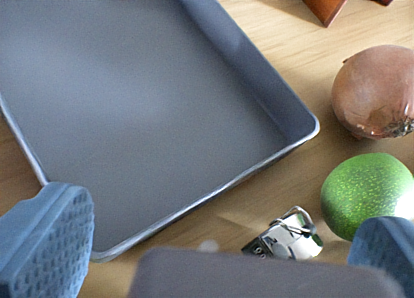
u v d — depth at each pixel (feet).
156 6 1.053
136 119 0.866
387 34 1.284
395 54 0.853
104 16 0.988
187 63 0.984
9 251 0.269
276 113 0.955
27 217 0.307
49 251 0.302
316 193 0.910
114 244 0.724
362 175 0.741
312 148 0.972
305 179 0.921
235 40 0.970
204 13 1.023
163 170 0.823
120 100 0.880
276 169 0.914
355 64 0.893
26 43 0.889
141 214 0.765
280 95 0.921
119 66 0.925
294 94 0.888
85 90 0.869
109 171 0.791
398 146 1.051
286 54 1.113
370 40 1.245
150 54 0.967
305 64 1.113
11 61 0.856
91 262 0.711
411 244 0.329
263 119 0.959
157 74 0.942
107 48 0.942
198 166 0.849
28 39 0.896
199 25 1.054
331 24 1.233
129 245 0.653
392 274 0.330
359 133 0.947
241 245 0.801
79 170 0.776
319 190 0.916
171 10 1.061
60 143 0.793
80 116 0.834
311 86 1.076
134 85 0.909
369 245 0.381
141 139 0.845
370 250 0.381
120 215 0.754
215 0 0.974
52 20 0.940
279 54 1.105
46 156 0.773
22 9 0.933
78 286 0.390
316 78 1.097
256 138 0.926
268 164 0.832
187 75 0.965
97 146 0.811
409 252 0.318
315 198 0.903
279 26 1.164
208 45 1.033
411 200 0.737
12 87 0.826
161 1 1.067
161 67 0.956
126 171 0.801
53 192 0.347
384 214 0.714
